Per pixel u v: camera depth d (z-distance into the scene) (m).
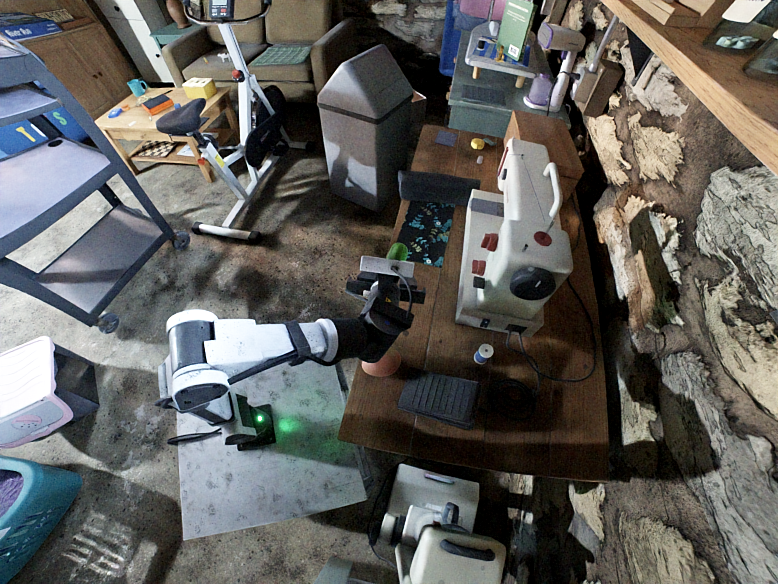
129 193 2.006
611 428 0.622
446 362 0.655
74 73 2.287
